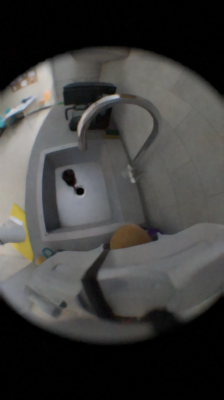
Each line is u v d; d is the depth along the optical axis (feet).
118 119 1.576
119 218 1.442
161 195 0.999
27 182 1.158
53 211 1.499
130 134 1.341
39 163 1.268
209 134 0.264
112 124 1.771
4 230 0.790
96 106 0.328
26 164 3.996
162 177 0.927
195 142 0.411
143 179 1.329
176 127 0.521
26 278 1.492
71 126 1.430
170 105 0.436
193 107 0.256
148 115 0.778
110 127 1.727
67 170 1.626
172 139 0.628
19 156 3.992
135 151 1.356
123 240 0.369
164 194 0.944
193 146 0.445
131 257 0.224
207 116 0.201
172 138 0.623
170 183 0.823
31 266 2.197
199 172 0.464
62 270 0.194
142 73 0.374
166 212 0.942
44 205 1.206
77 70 0.942
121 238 0.378
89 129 1.562
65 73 0.917
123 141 1.667
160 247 0.223
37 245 0.970
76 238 1.125
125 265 0.190
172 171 0.761
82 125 0.439
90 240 1.154
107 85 0.667
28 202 1.095
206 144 0.324
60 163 1.783
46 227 1.110
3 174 3.446
